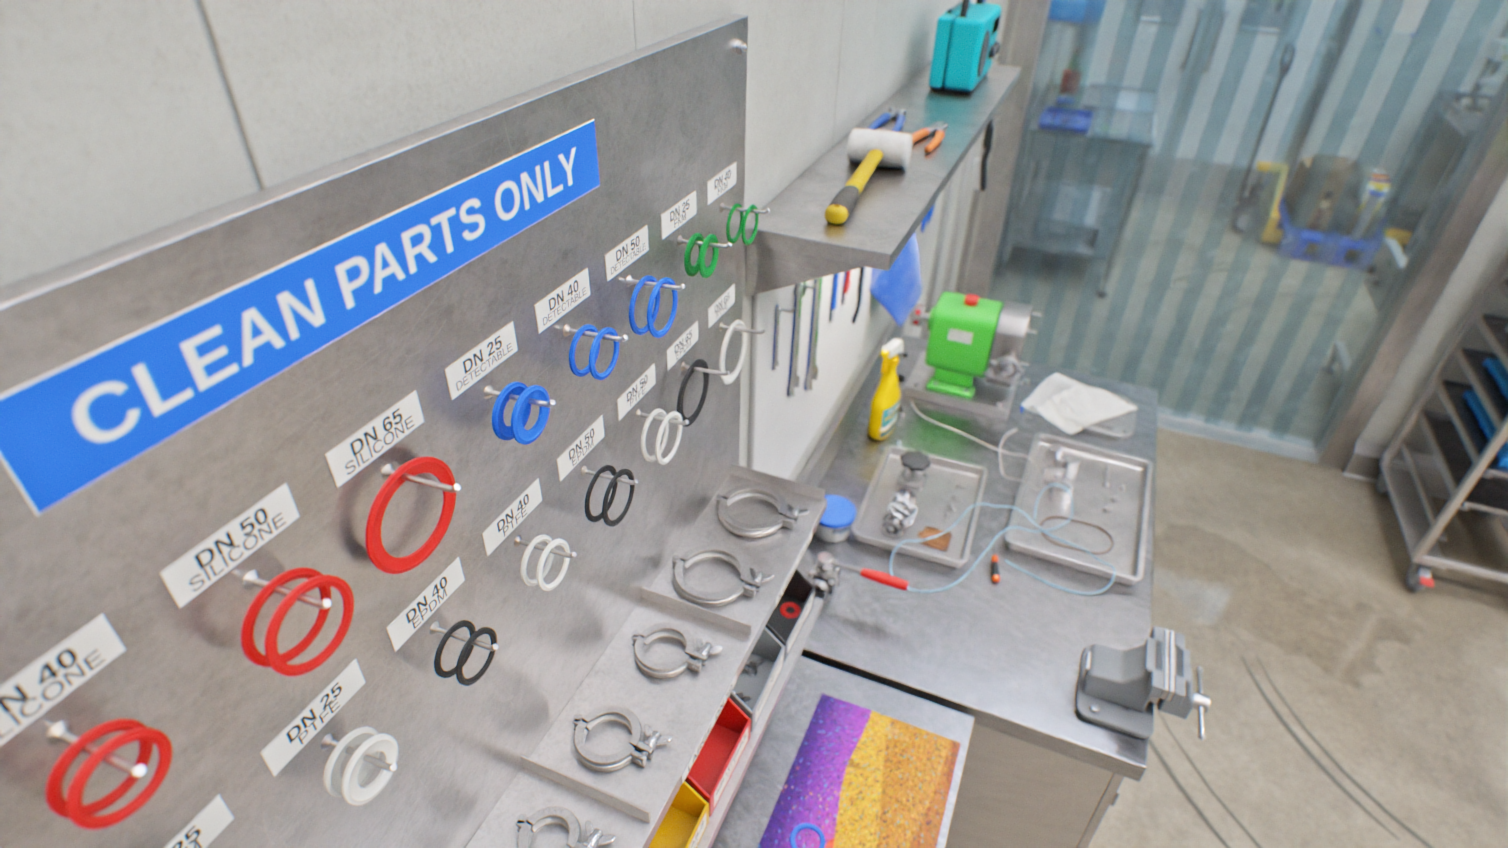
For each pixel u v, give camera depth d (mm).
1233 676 2660
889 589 1716
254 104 457
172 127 419
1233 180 6048
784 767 1382
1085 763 1465
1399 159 5596
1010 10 3145
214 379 450
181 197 432
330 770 588
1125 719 1458
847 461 2065
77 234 391
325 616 544
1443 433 3121
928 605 1683
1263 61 5601
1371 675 2677
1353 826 2260
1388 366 3283
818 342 1688
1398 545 3184
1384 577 3041
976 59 1763
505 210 643
